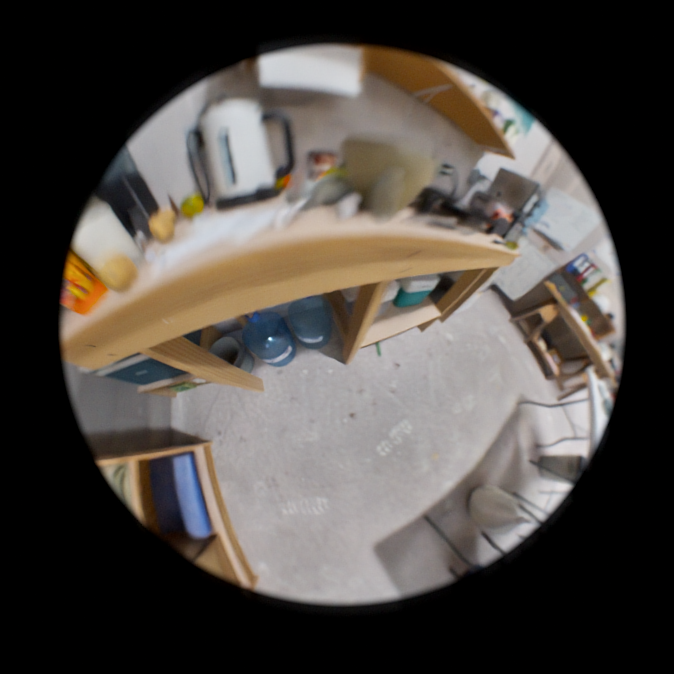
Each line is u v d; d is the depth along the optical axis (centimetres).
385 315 86.7
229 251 11.6
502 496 29.7
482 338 122.9
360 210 21.9
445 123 26.5
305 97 16.7
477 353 111.5
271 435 67.2
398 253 22.0
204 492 33.5
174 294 11.4
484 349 115.0
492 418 76.3
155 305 10.6
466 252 28.8
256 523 34.6
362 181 16.9
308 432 71.4
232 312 18.5
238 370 58.7
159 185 18.3
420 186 16.1
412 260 24.8
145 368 33.6
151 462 27.0
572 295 62.0
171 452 29.3
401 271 26.6
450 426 75.6
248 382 64.5
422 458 64.4
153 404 46.6
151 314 10.9
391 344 109.6
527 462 48.1
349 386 89.6
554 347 92.7
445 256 27.3
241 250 11.7
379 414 80.7
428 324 108.4
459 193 63.7
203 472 39.8
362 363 99.2
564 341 90.8
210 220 18.2
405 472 59.9
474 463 58.3
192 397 68.4
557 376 81.0
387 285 35.8
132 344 11.4
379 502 49.3
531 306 132.2
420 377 96.0
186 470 32.5
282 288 19.3
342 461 63.5
